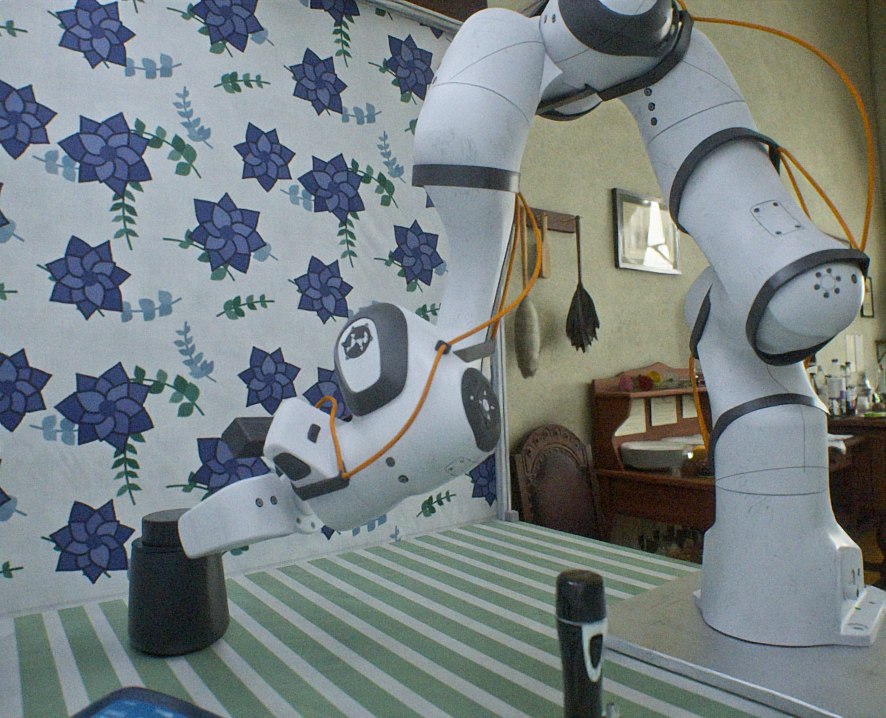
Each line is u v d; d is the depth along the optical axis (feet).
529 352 6.978
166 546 2.120
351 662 2.041
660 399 8.775
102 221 2.711
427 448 1.664
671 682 1.811
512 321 7.330
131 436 2.732
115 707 1.424
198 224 2.957
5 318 2.470
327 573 2.976
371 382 1.760
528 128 2.047
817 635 1.875
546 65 2.089
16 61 2.528
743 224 1.945
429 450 1.664
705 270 2.344
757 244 1.885
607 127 8.648
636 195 8.850
